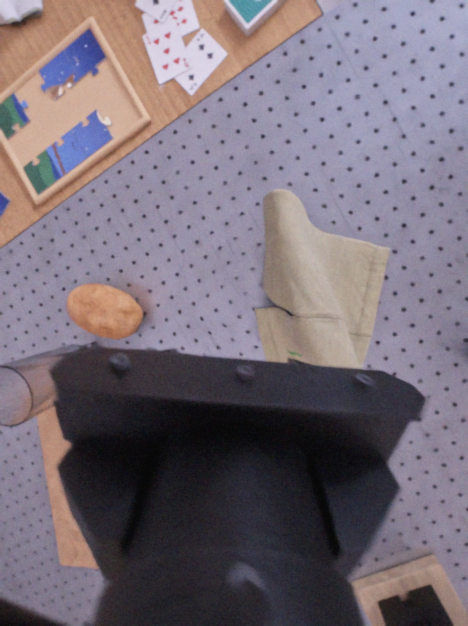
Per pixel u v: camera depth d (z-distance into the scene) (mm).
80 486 72
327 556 58
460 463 348
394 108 318
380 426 82
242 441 73
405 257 333
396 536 370
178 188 363
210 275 369
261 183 348
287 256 271
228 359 83
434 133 315
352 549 65
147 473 84
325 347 270
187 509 58
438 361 340
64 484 73
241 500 59
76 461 79
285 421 81
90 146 452
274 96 335
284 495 63
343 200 336
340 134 329
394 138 321
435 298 333
